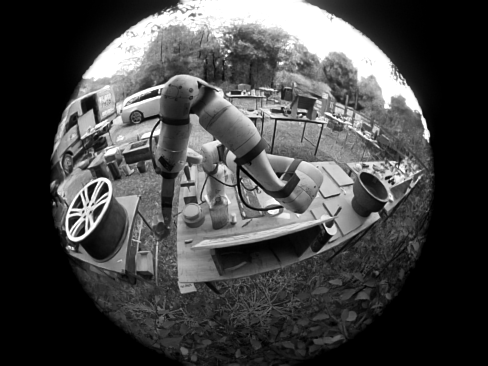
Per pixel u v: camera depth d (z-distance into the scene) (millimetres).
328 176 1048
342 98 14423
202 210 710
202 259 564
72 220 397
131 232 683
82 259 373
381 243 1152
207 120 238
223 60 7192
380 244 1223
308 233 500
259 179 295
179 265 526
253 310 844
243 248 619
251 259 555
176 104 212
